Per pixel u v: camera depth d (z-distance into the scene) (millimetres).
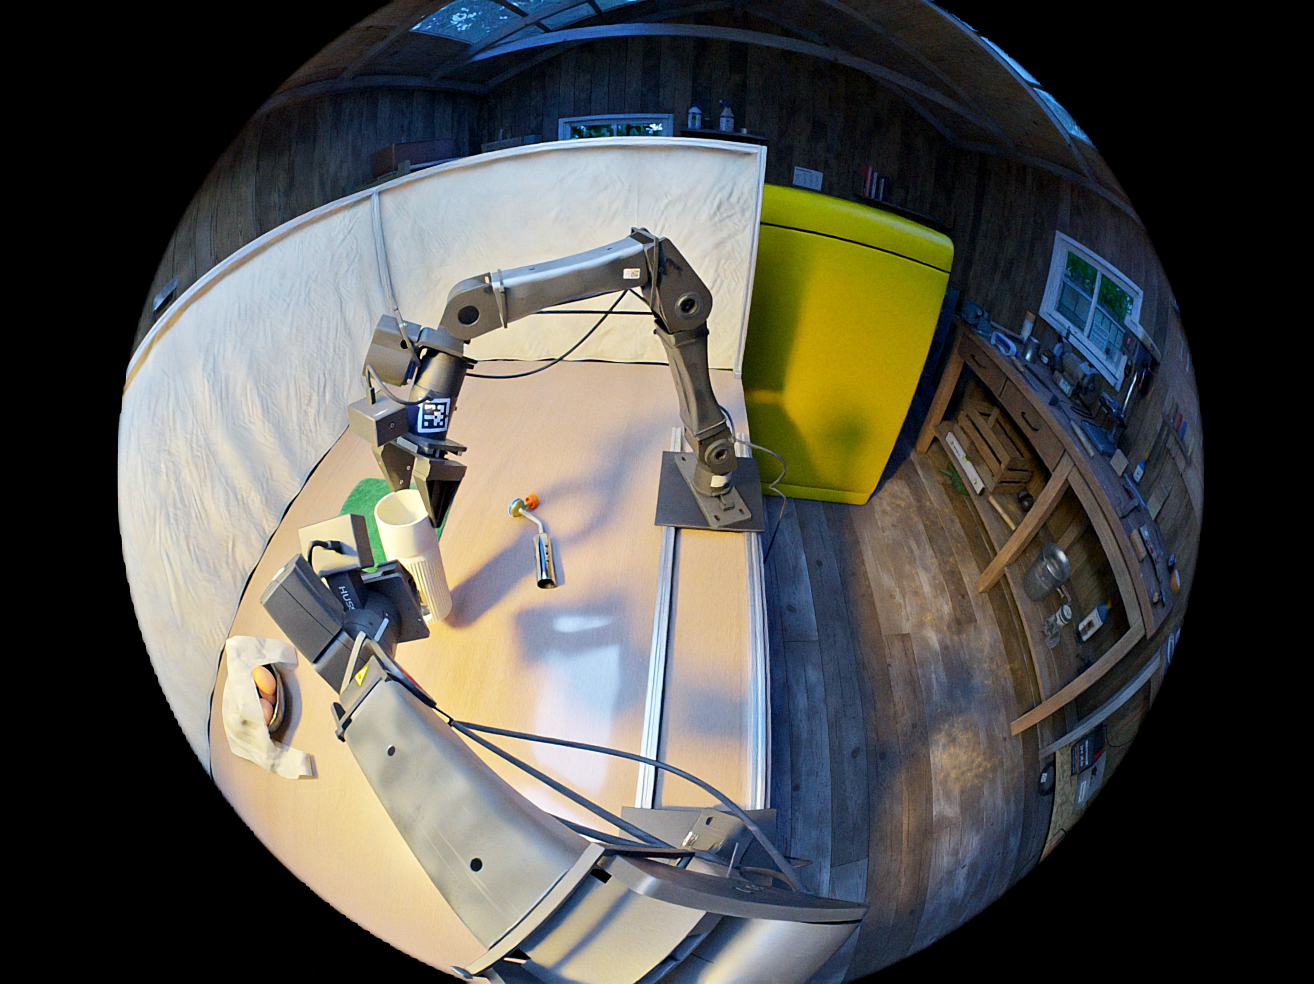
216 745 200
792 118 1957
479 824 90
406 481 487
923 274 1129
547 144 726
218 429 446
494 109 1924
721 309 1043
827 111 1859
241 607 487
